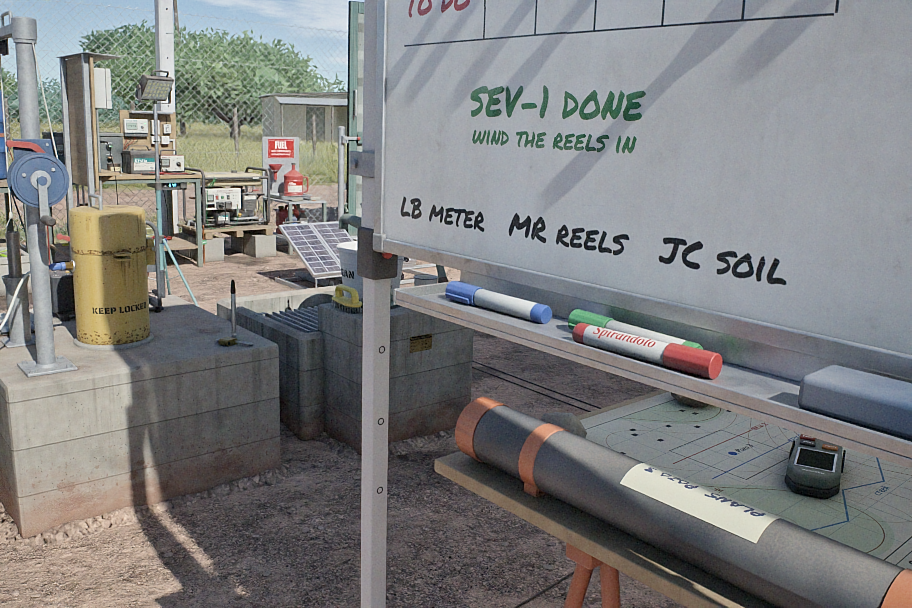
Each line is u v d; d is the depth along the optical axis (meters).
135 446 2.319
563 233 0.745
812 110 0.554
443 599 1.988
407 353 2.871
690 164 0.634
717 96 0.609
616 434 1.167
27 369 2.185
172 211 6.637
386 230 0.960
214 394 2.454
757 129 0.587
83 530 2.222
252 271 6.180
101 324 2.417
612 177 0.694
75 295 2.435
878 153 0.523
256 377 2.538
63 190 2.098
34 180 2.045
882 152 0.521
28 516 2.155
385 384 1.071
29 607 1.873
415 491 2.577
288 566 2.110
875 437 0.469
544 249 0.766
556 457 0.920
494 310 0.785
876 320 0.536
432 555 2.194
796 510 0.945
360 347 2.737
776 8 0.565
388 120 0.932
